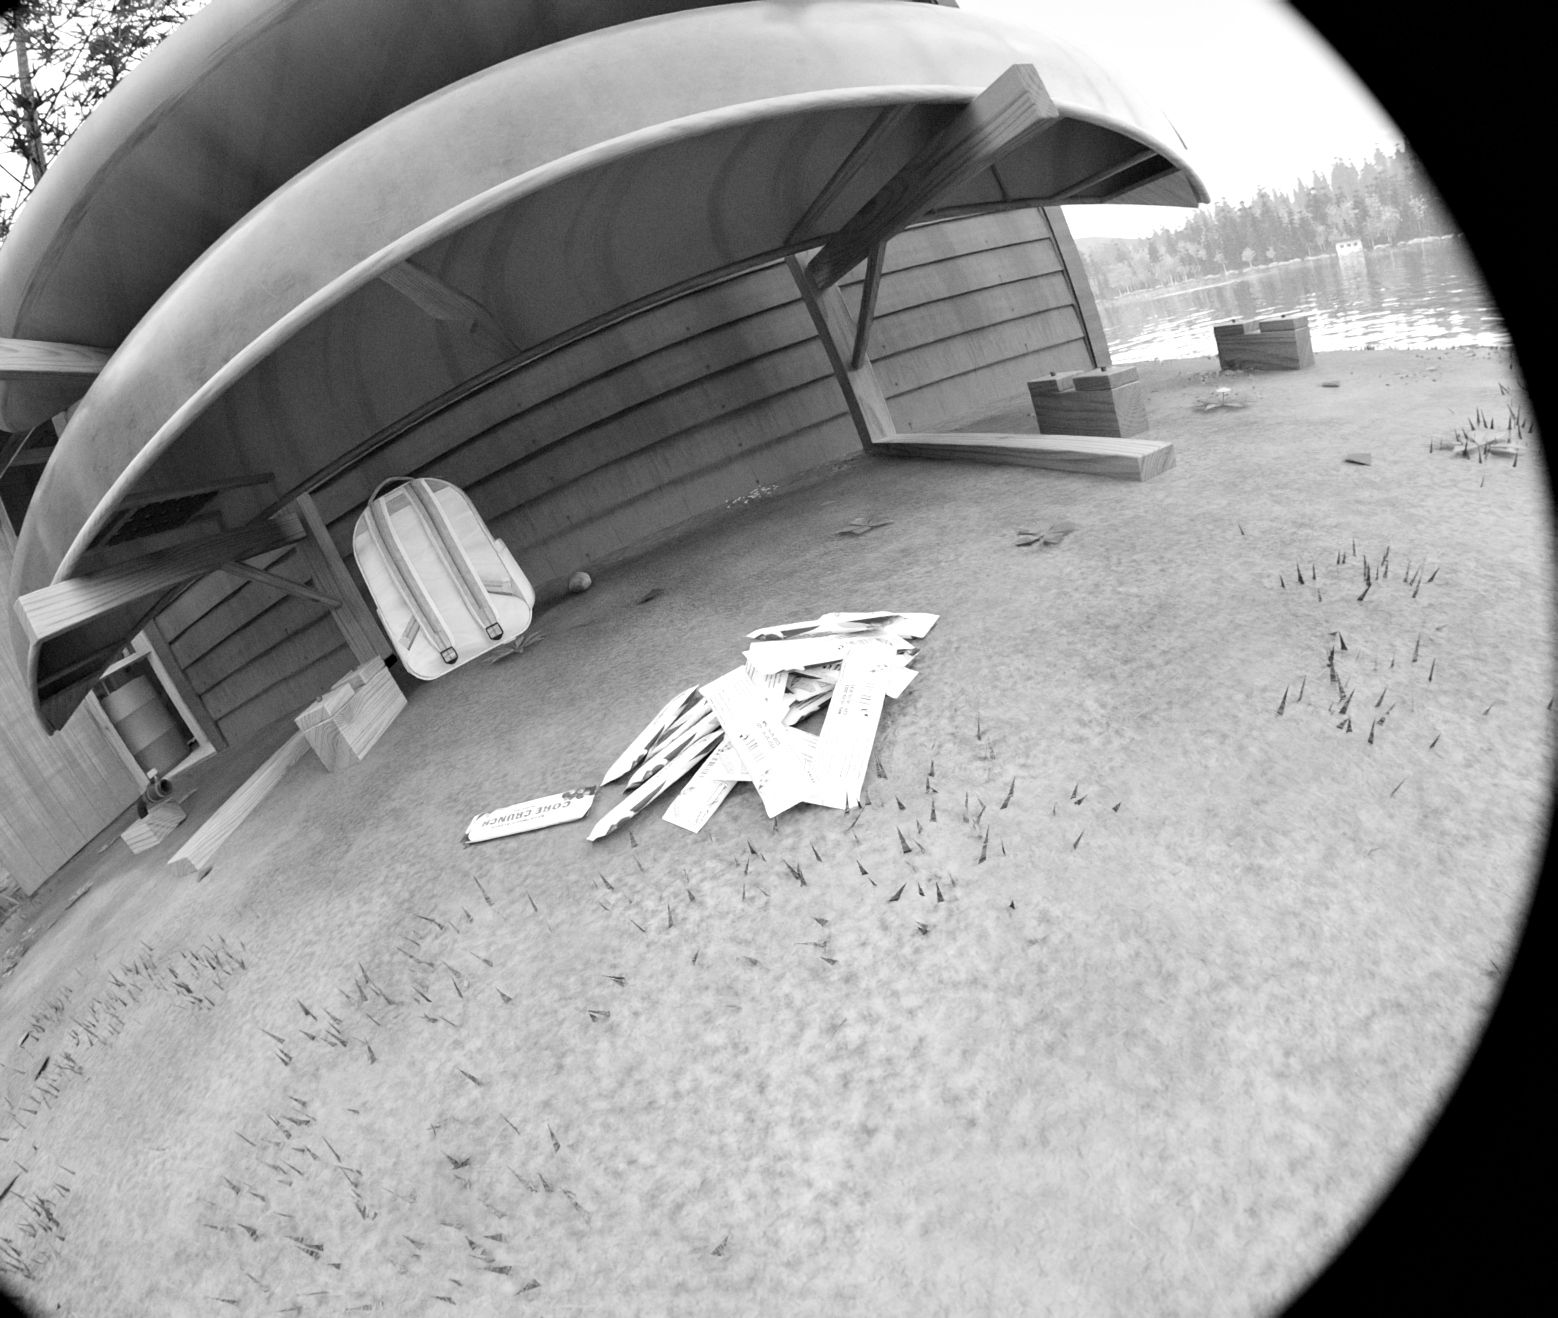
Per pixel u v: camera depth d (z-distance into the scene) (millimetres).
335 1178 208
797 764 381
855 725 394
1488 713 100
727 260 1232
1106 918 195
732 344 1623
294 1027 346
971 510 772
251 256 511
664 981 292
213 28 379
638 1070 241
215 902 632
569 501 1799
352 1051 308
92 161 447
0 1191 168
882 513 952
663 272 1255
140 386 563
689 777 480
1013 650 423
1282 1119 78
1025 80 382
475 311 880
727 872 356
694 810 419
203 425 1159
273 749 1477
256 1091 284
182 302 528
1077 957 188
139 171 514
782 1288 119
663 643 819
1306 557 288
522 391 1661
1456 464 213
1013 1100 150
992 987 200
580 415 1696
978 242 1457
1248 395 648
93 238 568
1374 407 390
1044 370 1624
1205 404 708
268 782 1064
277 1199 194
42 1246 132
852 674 425
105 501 619
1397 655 169
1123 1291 67
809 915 294
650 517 1824
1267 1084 91
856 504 1087
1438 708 128
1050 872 236
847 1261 121
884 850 312
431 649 1261
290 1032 341
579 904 385
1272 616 271
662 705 634
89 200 500
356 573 1856
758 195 1132
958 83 476
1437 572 175
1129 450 603
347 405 1336
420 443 1706
